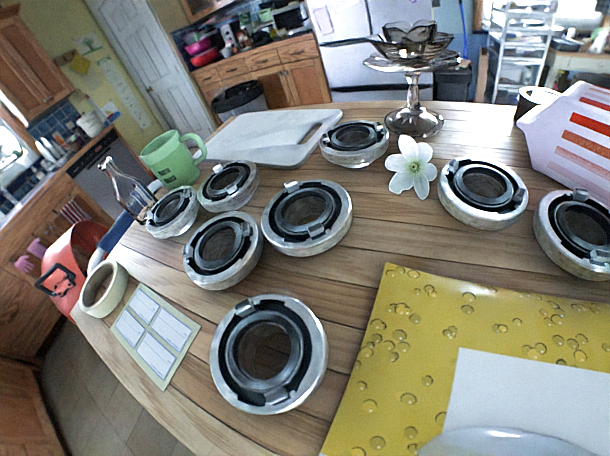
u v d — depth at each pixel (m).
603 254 0.113
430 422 0.115
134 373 0.207
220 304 0.241
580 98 0.146
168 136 0.404
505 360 0.121
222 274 0.222
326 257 0.244
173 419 0.168
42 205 1.319
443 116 0.354
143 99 2.455
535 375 0.107
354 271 0.225
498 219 0.174
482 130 0.306
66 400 1.052
